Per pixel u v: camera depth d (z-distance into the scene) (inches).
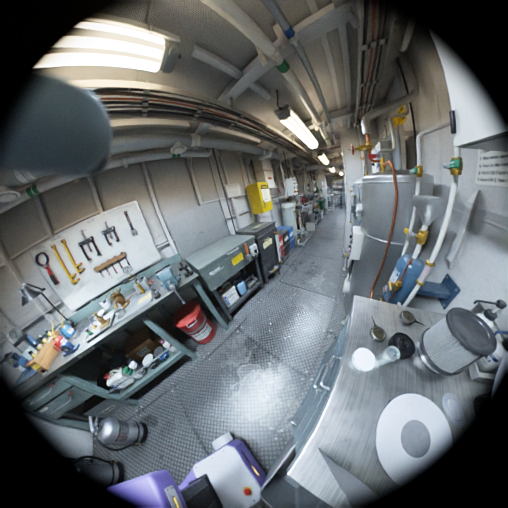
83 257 19.23
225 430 12.54
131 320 19.97
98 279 23.33
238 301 55.35
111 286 26.93
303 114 32.00
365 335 9.09
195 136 29.46
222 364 32.95
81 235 18.35
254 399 20.77
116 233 28.01
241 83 14.33
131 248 32.76
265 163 74.25
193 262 42.49
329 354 18.78
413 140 10.16
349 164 47.16
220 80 14.06
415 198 7.55
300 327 41.21
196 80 12.27
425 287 8.59
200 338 39.32
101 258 24.32
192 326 36.04
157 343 31.36
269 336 41.20
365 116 12.50
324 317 41.54
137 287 27.55
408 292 10.26
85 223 19.05
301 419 8.11
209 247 55.10
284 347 35.44
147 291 29.21
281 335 40.34
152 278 38.39
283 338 38.93
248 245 53.01
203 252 50.45
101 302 21.50
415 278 9.10
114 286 29.85
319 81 14.54
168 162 39.31
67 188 12.69
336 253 81.08
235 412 17.45
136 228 33.50
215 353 37.44
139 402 14.95
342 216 164.93
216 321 53.18
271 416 15.53
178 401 19.19
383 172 13.89
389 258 17.09
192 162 47.48
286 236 90.64
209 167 54.82
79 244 17.55
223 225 65.77
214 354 37.05
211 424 13.88
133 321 20.34
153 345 30.49
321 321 40.42
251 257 55.54
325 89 17.13
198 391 23.36
